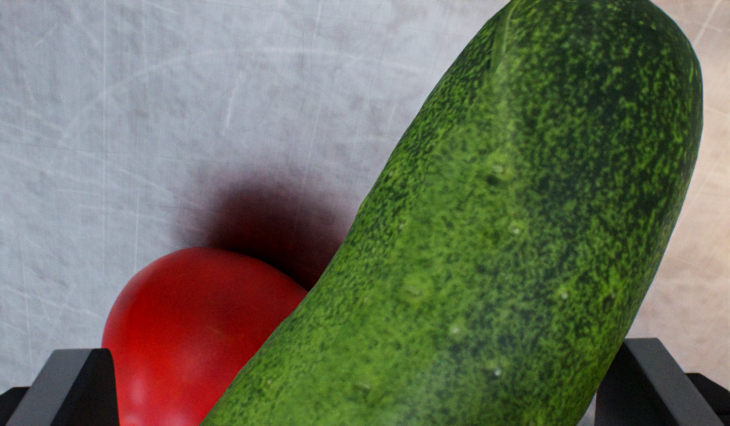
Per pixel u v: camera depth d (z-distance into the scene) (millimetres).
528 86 119
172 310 226
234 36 213
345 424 112
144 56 225
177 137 239
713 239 208
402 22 197
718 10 174
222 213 252
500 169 116
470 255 114
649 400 112
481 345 111
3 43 237
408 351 113
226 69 220
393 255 118
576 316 113
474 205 116
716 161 195
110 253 278
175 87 228
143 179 253
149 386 223
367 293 118
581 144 116
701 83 128
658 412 109
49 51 233
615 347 121
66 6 223
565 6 123
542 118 117
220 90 224
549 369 113
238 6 207
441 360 111
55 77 239
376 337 115
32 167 264
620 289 117
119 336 230
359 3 197
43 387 116
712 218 204
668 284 220
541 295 112
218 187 246
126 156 249
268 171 236
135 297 232
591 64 118
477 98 122
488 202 115
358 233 125
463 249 114
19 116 252
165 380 221
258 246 255
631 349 125
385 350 114
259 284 234
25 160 263
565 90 117
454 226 116
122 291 242
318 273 255
